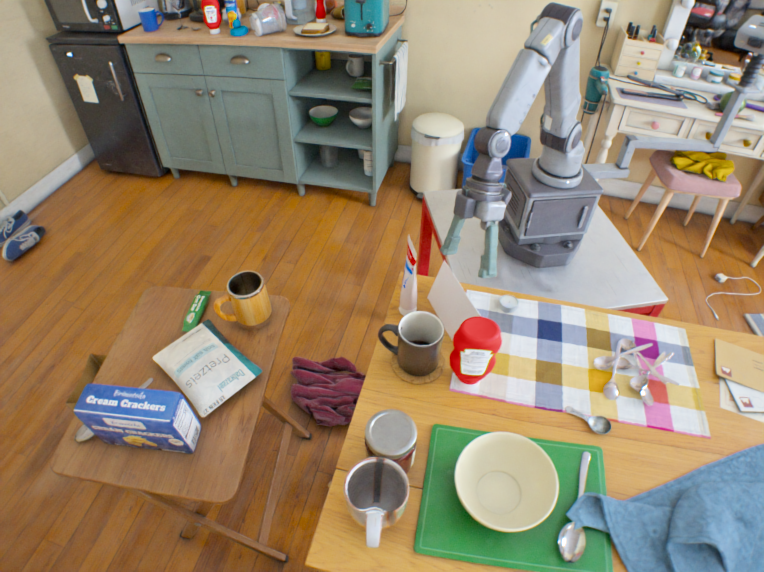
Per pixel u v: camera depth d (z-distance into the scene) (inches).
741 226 94.69
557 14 27.99
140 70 83.00
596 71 71.33
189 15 82.22
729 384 31.98
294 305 76.05
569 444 28.88
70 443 31.02
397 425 25.75
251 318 38.24
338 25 78.56
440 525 25.24
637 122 71.90
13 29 82.52
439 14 83.94
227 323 39.91
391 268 82.73
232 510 52.02
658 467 27.76
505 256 48.19
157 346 37.84
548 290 44.76
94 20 79.43
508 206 47.27
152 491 29.03
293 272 81.57
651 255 86.75
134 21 83.37
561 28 27.85
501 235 49.04
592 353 34.41
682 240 90.41
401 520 25.65
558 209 43.58
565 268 47.06
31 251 84.54
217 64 78.92
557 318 36.92
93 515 50.24
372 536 21.36
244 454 31.38
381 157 90.86
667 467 27.74
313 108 91.52
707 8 68.98
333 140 87.07
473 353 28.69
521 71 28.19
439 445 28.90
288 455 57.54
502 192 33.72
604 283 45.58
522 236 45.62
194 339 36.53
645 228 92.89
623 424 30.09
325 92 80.56
